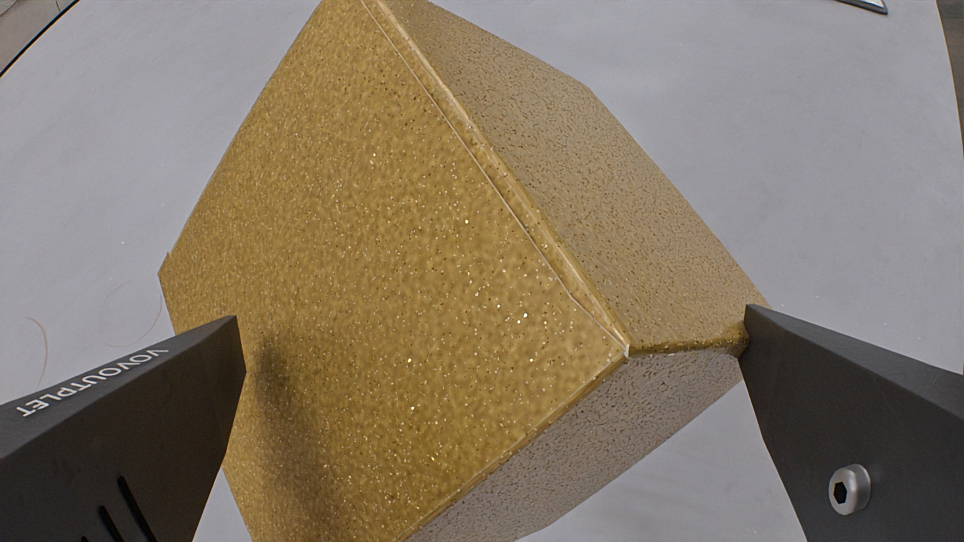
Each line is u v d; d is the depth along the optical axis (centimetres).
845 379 7.3
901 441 6.1
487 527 10.8
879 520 6.4
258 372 10.5
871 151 38.1
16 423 5.4
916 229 34.2
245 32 50.9
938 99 41.3
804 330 8.6
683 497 26.9
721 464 27.6
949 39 181.1
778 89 42.0
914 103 41.0
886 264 32.9
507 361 7.5
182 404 8.1
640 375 7.5
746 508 26.3
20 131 47.9
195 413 8.4
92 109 47.5
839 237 34.3
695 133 39.7
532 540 26.4
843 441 7.3
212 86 46.8
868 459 6.7
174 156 42.4
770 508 26.1
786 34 45.9
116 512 6.4
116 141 44.4
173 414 7.9
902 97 41.4
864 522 6.7
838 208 35.5
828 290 32.3
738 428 28.5
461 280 8.0
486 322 7.7
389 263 8.7
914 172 36.9
